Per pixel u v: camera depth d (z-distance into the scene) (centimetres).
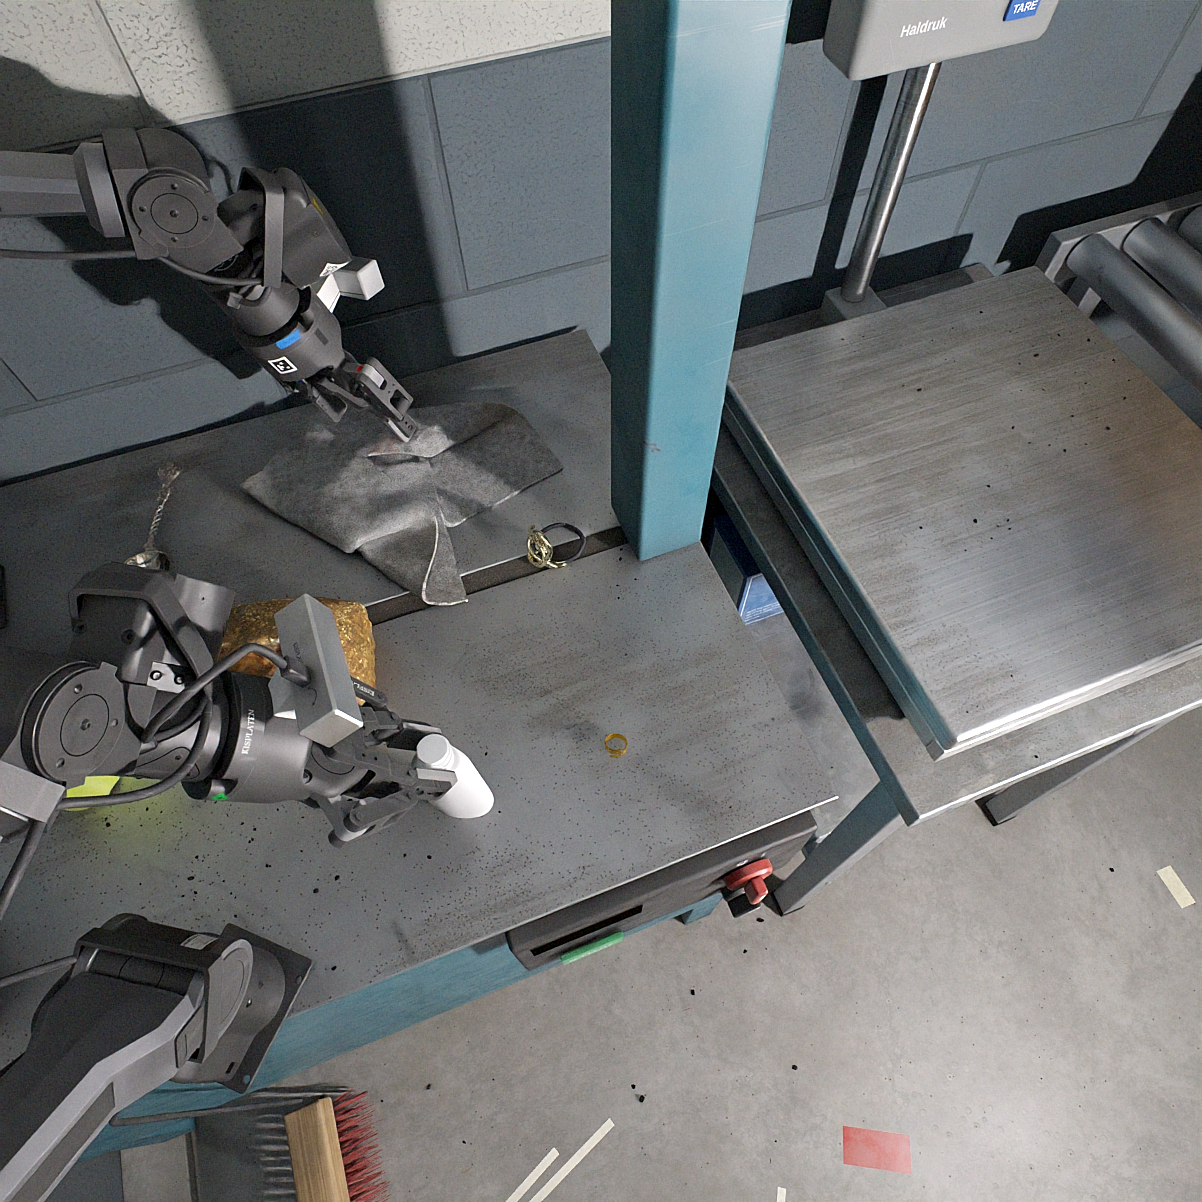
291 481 83.0
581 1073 128.3
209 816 67.1
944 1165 121.8
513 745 70.0
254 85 64.3
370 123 69.8
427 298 86.3
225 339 81.6
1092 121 100.1
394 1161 122.7
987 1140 123.3
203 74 62.4
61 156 51.8
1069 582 77.8
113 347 78.0
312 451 84.9
